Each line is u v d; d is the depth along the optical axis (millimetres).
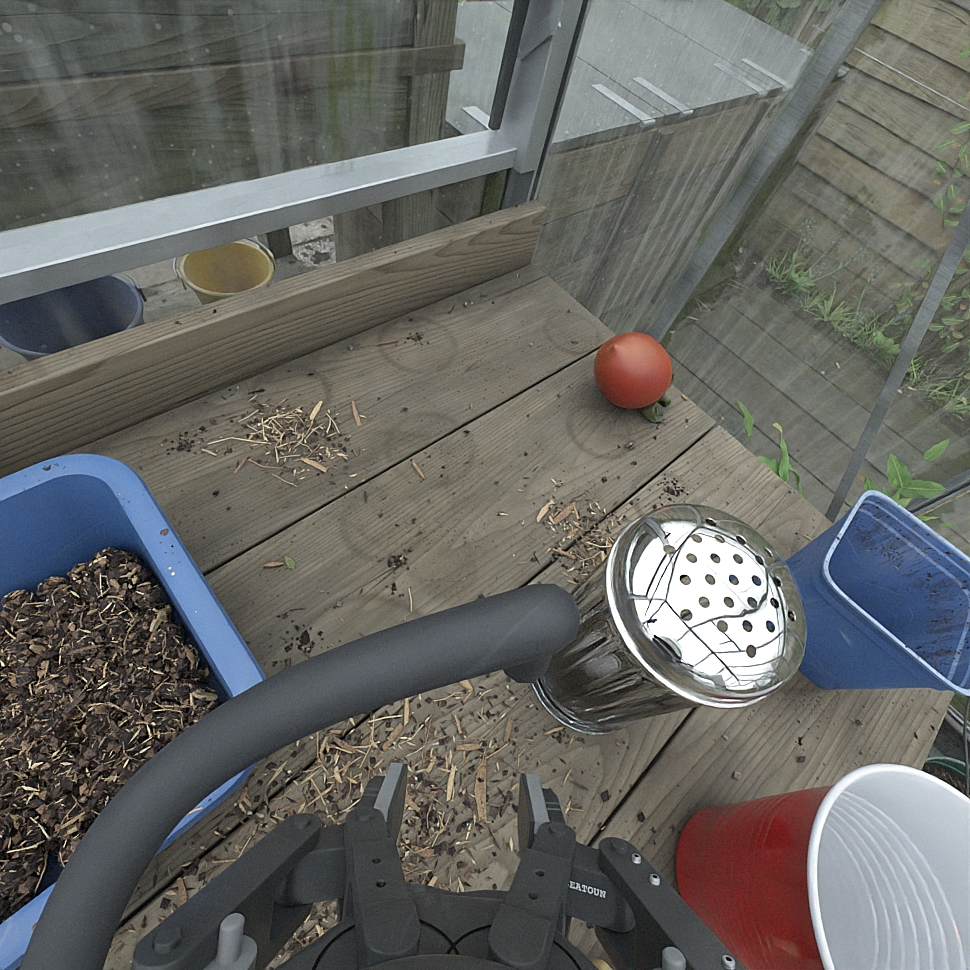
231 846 224
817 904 153
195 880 216
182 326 301
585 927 234
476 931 117
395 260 373
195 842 222
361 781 246
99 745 211
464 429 371
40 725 214
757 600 175
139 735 220
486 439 370
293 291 334
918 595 312
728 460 408
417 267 394
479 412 383
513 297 462
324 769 245
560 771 266
